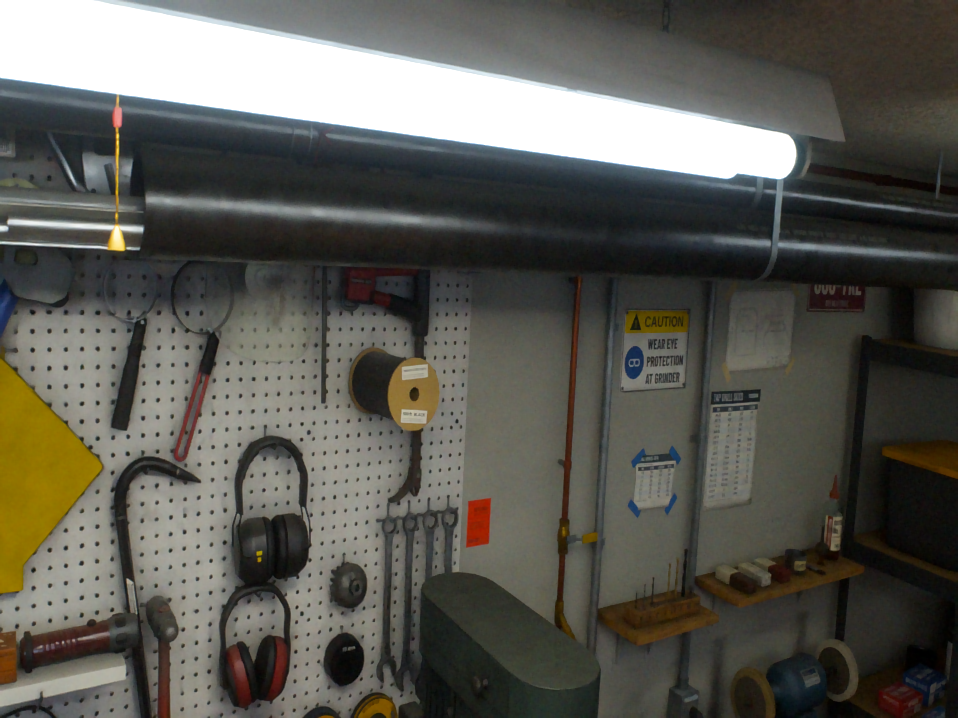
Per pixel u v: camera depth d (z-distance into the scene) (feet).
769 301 8.241
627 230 4.962
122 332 4.935
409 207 4.162
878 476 9.644
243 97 2.003
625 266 5.046
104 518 4.990
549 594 7.083
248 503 5.468
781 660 8.411
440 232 4.264
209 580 5.380
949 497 8.357
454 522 6.327
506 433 6.655
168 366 5.099
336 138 3.997
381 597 6.094
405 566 6.179
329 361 5.675
